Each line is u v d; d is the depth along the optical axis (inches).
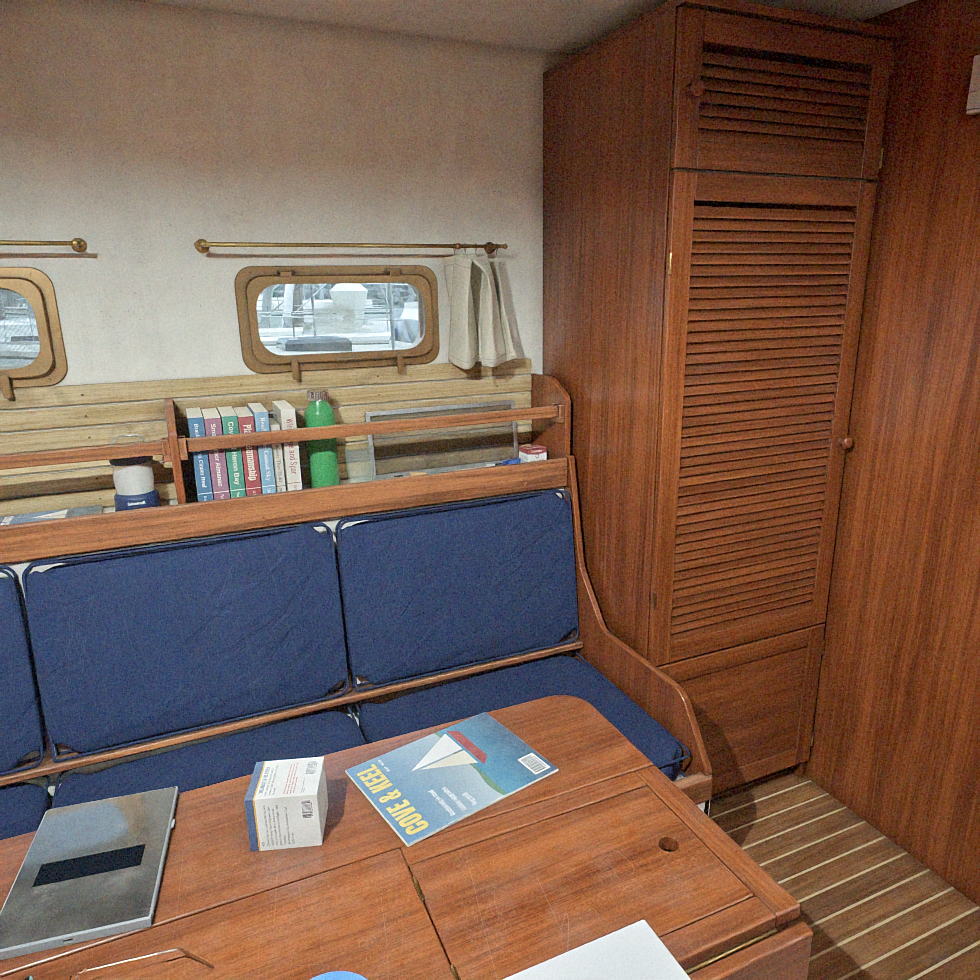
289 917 34.81
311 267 71.71
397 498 71.87
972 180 61.22
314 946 33.25
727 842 39.04
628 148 64.65
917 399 68.21
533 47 74.60
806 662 81.40
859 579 76.73
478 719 50.20
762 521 73.72
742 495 71.42
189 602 64.12
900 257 68.00
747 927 33.89
